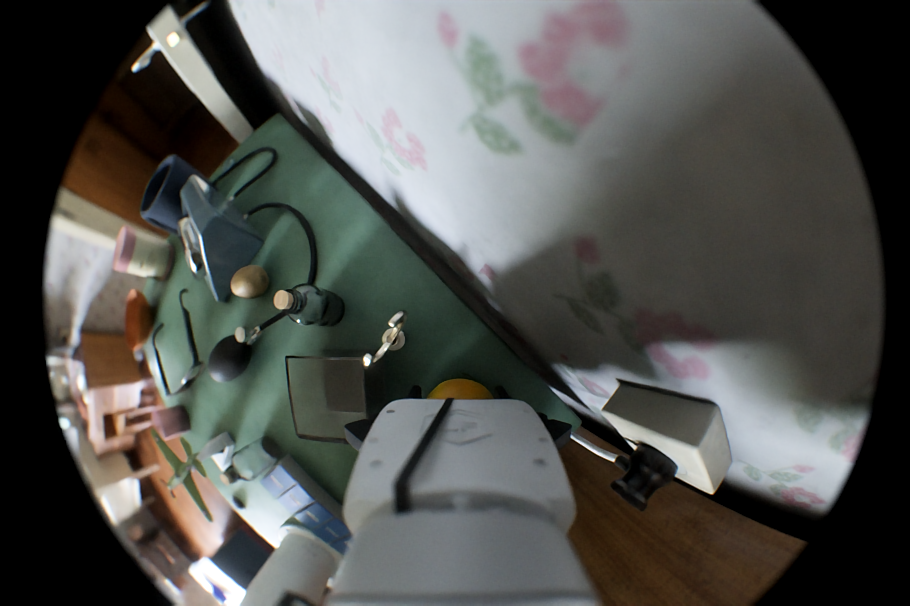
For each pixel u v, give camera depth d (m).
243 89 0.514
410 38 0.052
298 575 0.113
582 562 0.120
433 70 0.063
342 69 0.092
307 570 0.131
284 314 0.231
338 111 0.153
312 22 0.055
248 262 0.238
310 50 0.086
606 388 0.178
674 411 0.088
